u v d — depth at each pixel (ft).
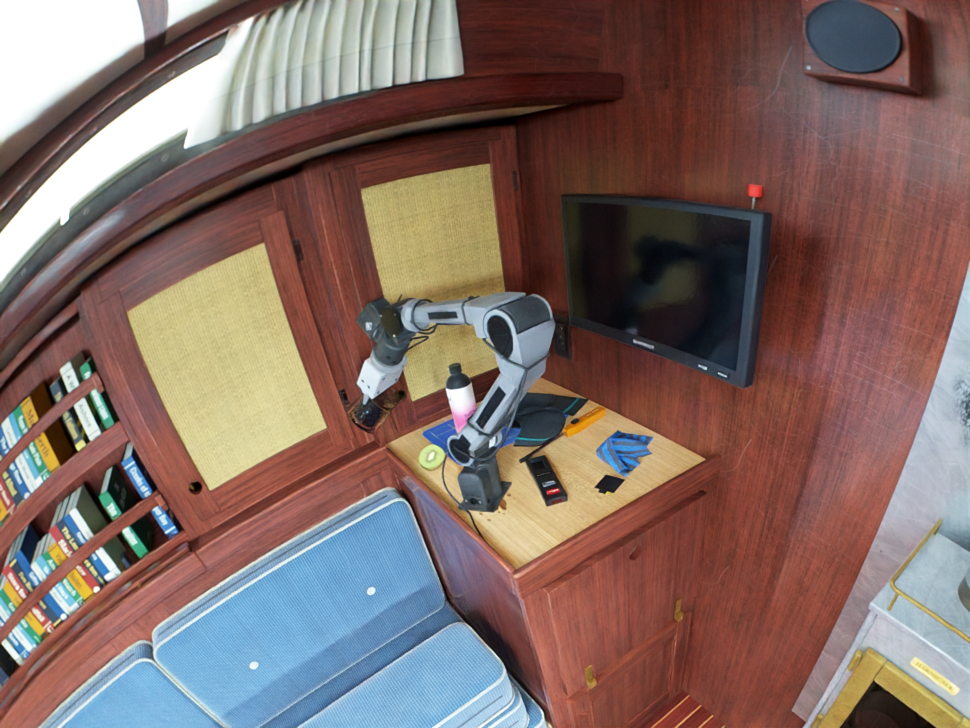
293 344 2.792
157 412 2.301
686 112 1.864
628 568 3.197
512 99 1.733
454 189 2.720
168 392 2.310
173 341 2.153
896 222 1.581
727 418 3.009
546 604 2.879
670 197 2.306
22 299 0.668
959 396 1.797
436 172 2.554
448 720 3.065
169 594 2.741
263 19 0.496
